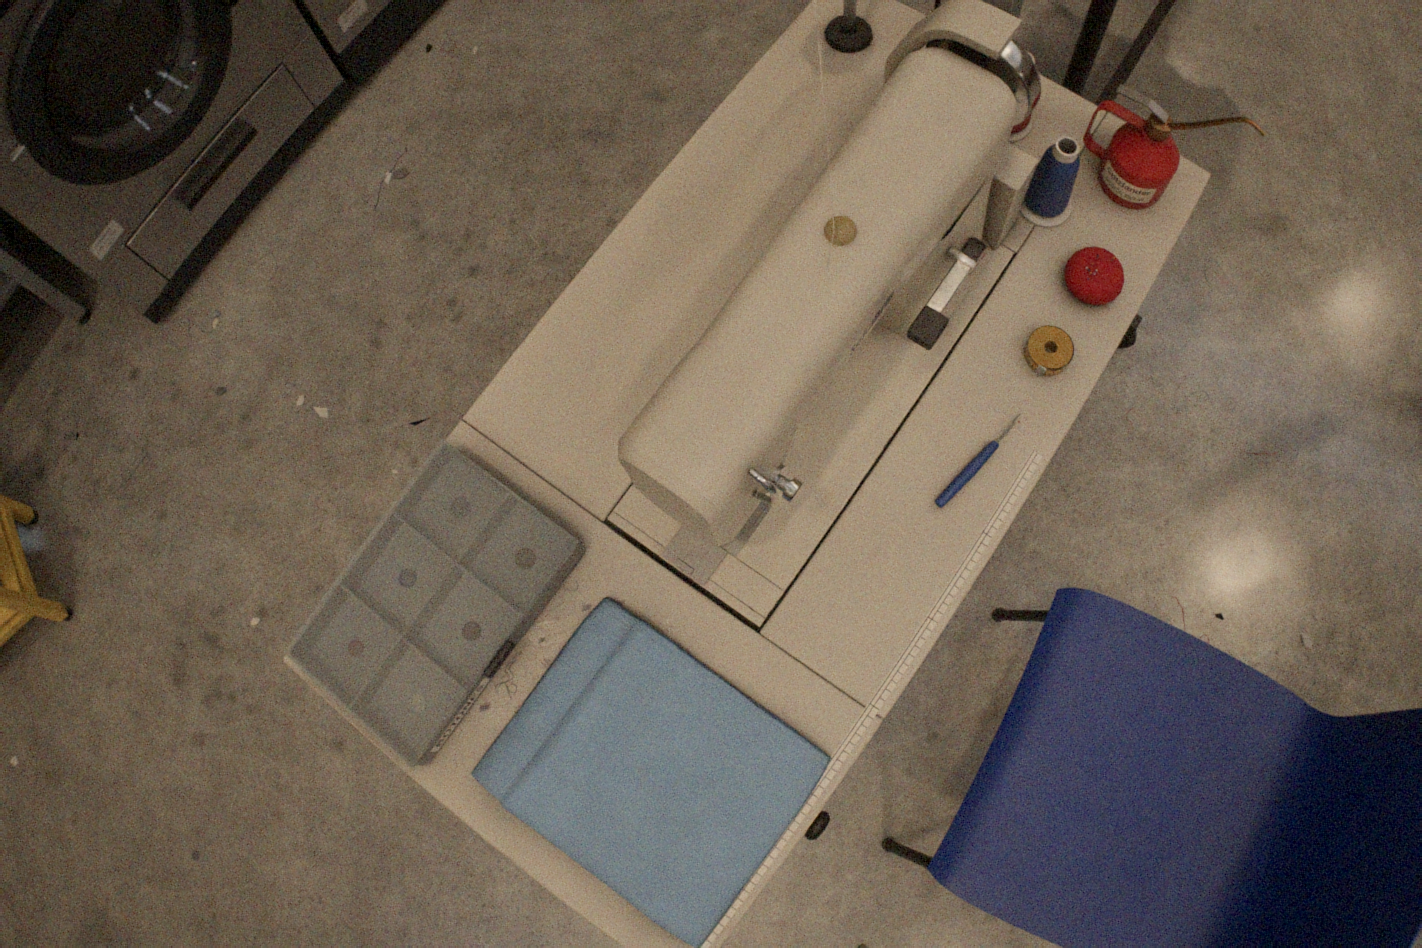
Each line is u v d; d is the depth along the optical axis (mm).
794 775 842
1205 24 1960
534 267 1895
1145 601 1604
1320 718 1076
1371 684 1512
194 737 1667
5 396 1939
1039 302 973
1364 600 1559
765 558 915
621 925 827
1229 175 1838
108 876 1590
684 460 667
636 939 822
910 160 722
